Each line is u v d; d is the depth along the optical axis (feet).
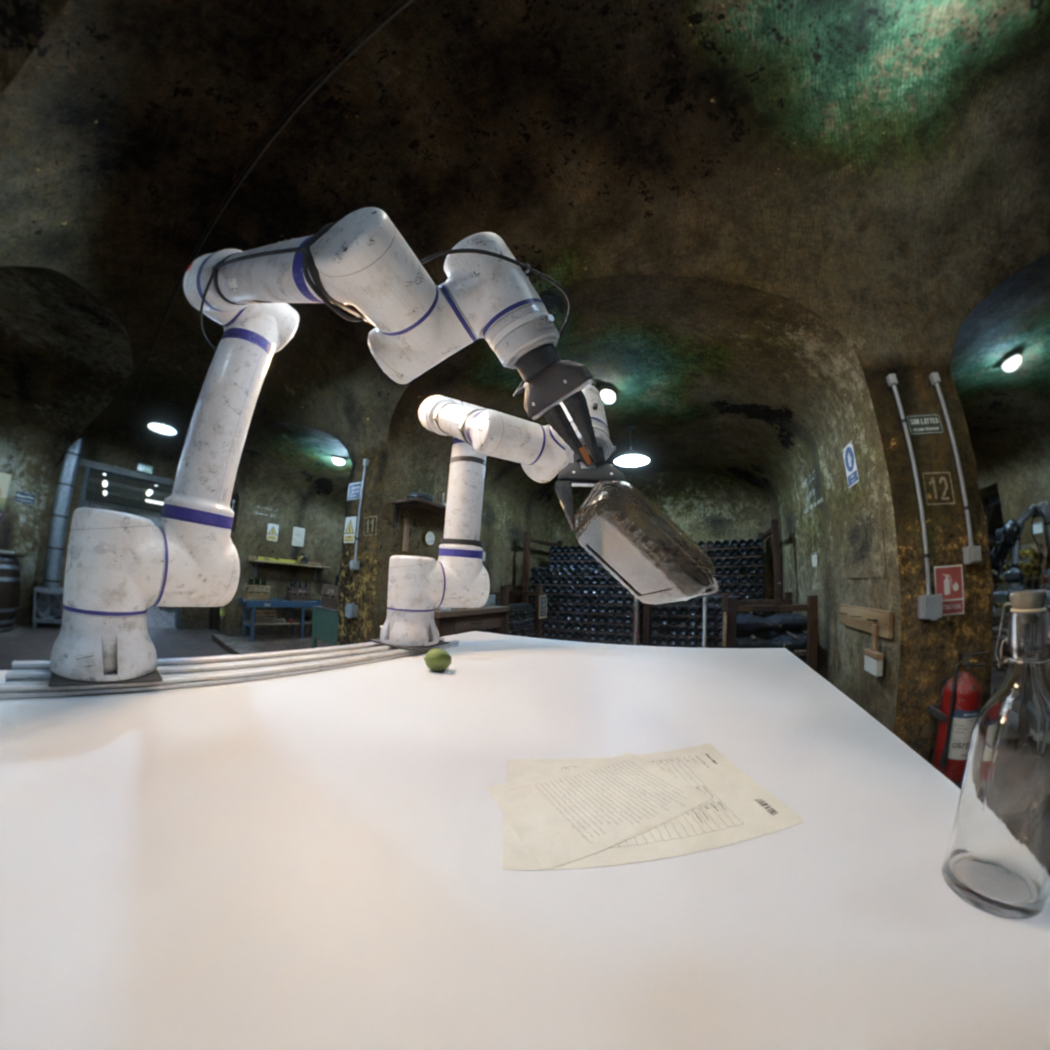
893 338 3.560
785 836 0.709
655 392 8.458
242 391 1.981
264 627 14.346
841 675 5.224
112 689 1.103
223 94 1.821
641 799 1.045
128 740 0.819
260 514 14.658
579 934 0.495
